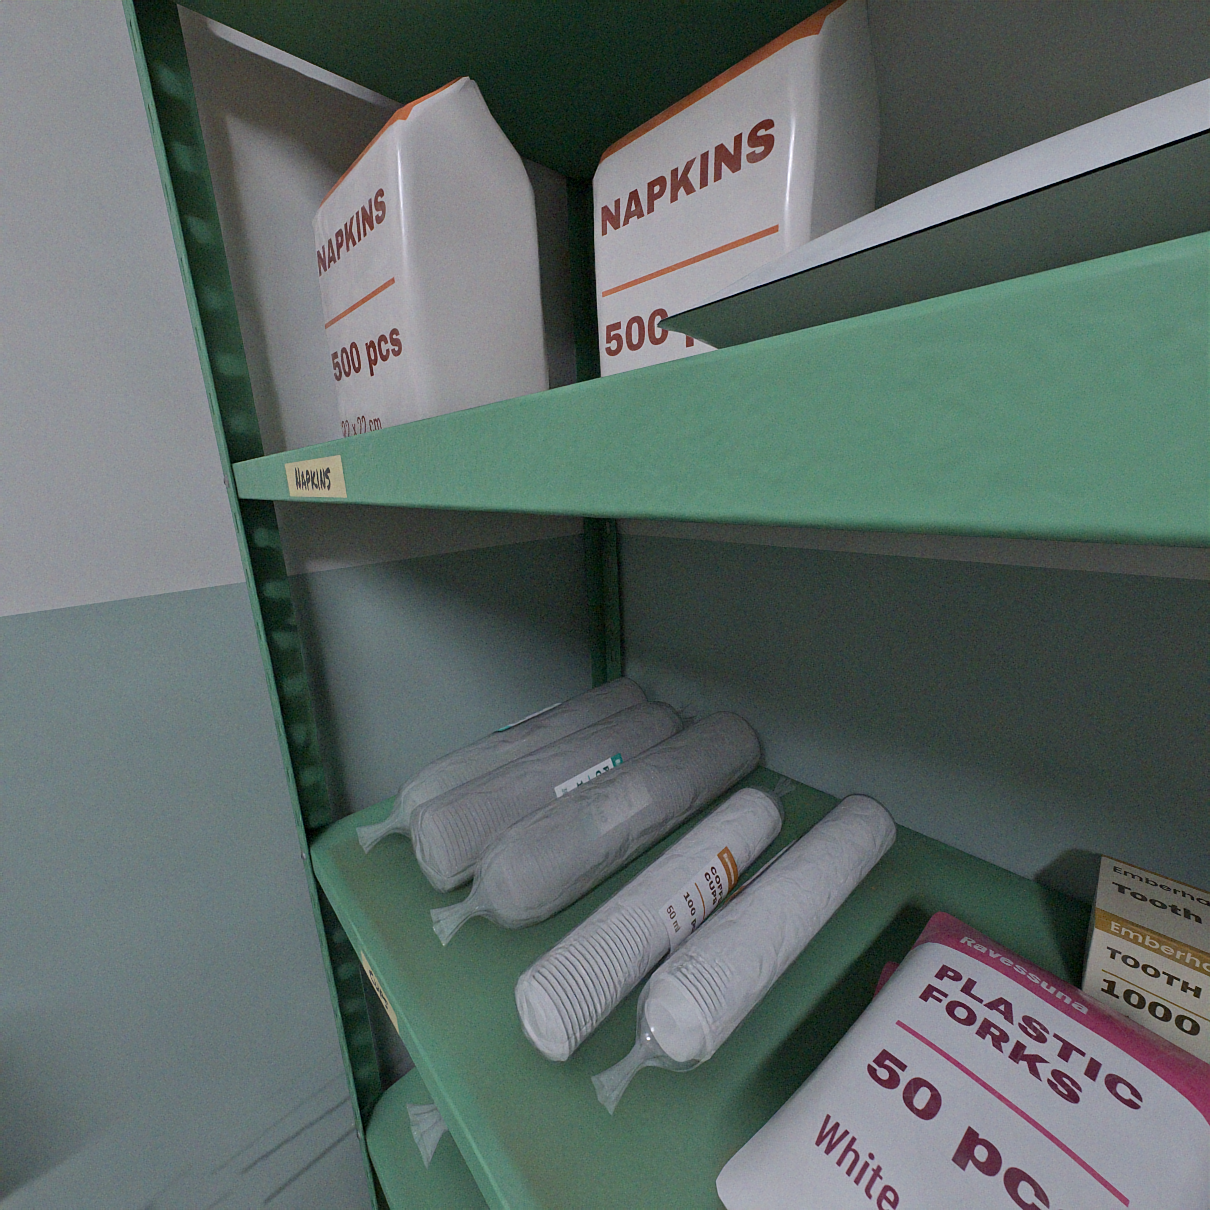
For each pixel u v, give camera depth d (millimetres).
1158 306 52
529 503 136
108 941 479
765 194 301
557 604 779
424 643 644
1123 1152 204
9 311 388
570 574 788
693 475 96
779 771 644
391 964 401
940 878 460
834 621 556
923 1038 244
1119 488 56
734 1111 301
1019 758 458
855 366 72
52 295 401
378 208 353
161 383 449
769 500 86
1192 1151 209
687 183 334
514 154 385
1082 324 56
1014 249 114
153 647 470
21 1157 461
